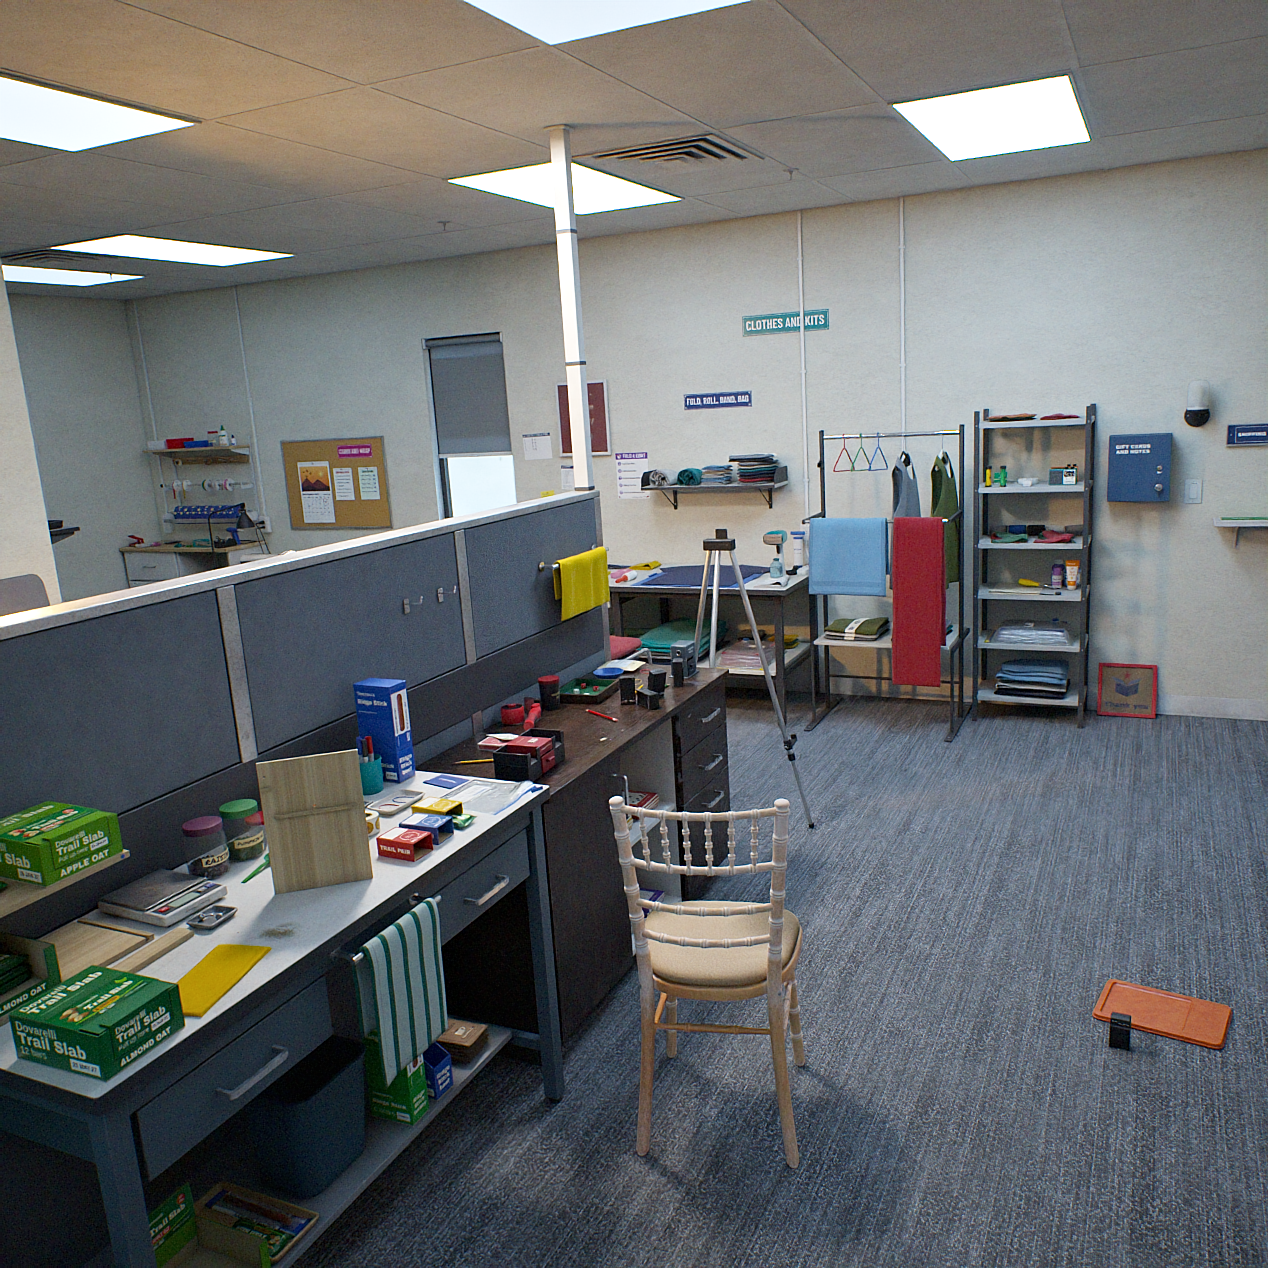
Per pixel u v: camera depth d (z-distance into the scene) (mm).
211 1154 2461
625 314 6451
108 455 8050
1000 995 3203
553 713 3513
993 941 3509
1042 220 5402
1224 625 5454
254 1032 1859
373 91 3196
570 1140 2694
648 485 6476
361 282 7194
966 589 5957
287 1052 1881
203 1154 2439
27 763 2021
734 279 6126
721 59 3104
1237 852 4030
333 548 2784
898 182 5242
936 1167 2524
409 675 3048
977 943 3503
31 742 2026
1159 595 5551
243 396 7839
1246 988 3161
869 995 3246
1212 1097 2704
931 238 5639
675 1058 2998
